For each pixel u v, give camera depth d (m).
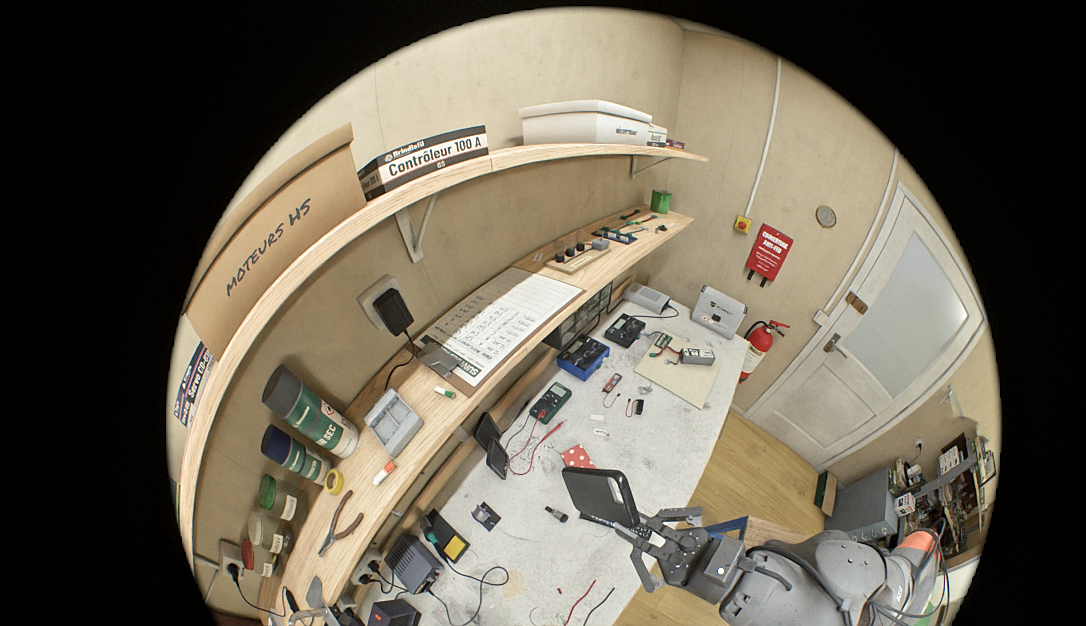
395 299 0.297
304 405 0.211
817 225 0.580
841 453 1.344
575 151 0.213
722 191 0.772
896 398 0.746
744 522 0.918
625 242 0.606
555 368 0.986
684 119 0.515
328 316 0.253
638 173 0.686
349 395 0.365
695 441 0.854
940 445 0.465
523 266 0.543
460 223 0.372
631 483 0.789
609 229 0.662
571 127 0.229
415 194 0.126
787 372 1.309
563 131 0.240
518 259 0.572
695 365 0.997
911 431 0.708
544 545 0.701
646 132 0.301
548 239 0.608
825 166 0.300
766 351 1.207
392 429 0.332
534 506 0.753
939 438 0.467
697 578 0.238
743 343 1.091
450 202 0.319
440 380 0.386
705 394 0.933
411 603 0.580
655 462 0.820
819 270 0.744
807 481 1.612
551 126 0.234
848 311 0.757
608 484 0.331
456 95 0.124
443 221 0.339
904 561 0.119
